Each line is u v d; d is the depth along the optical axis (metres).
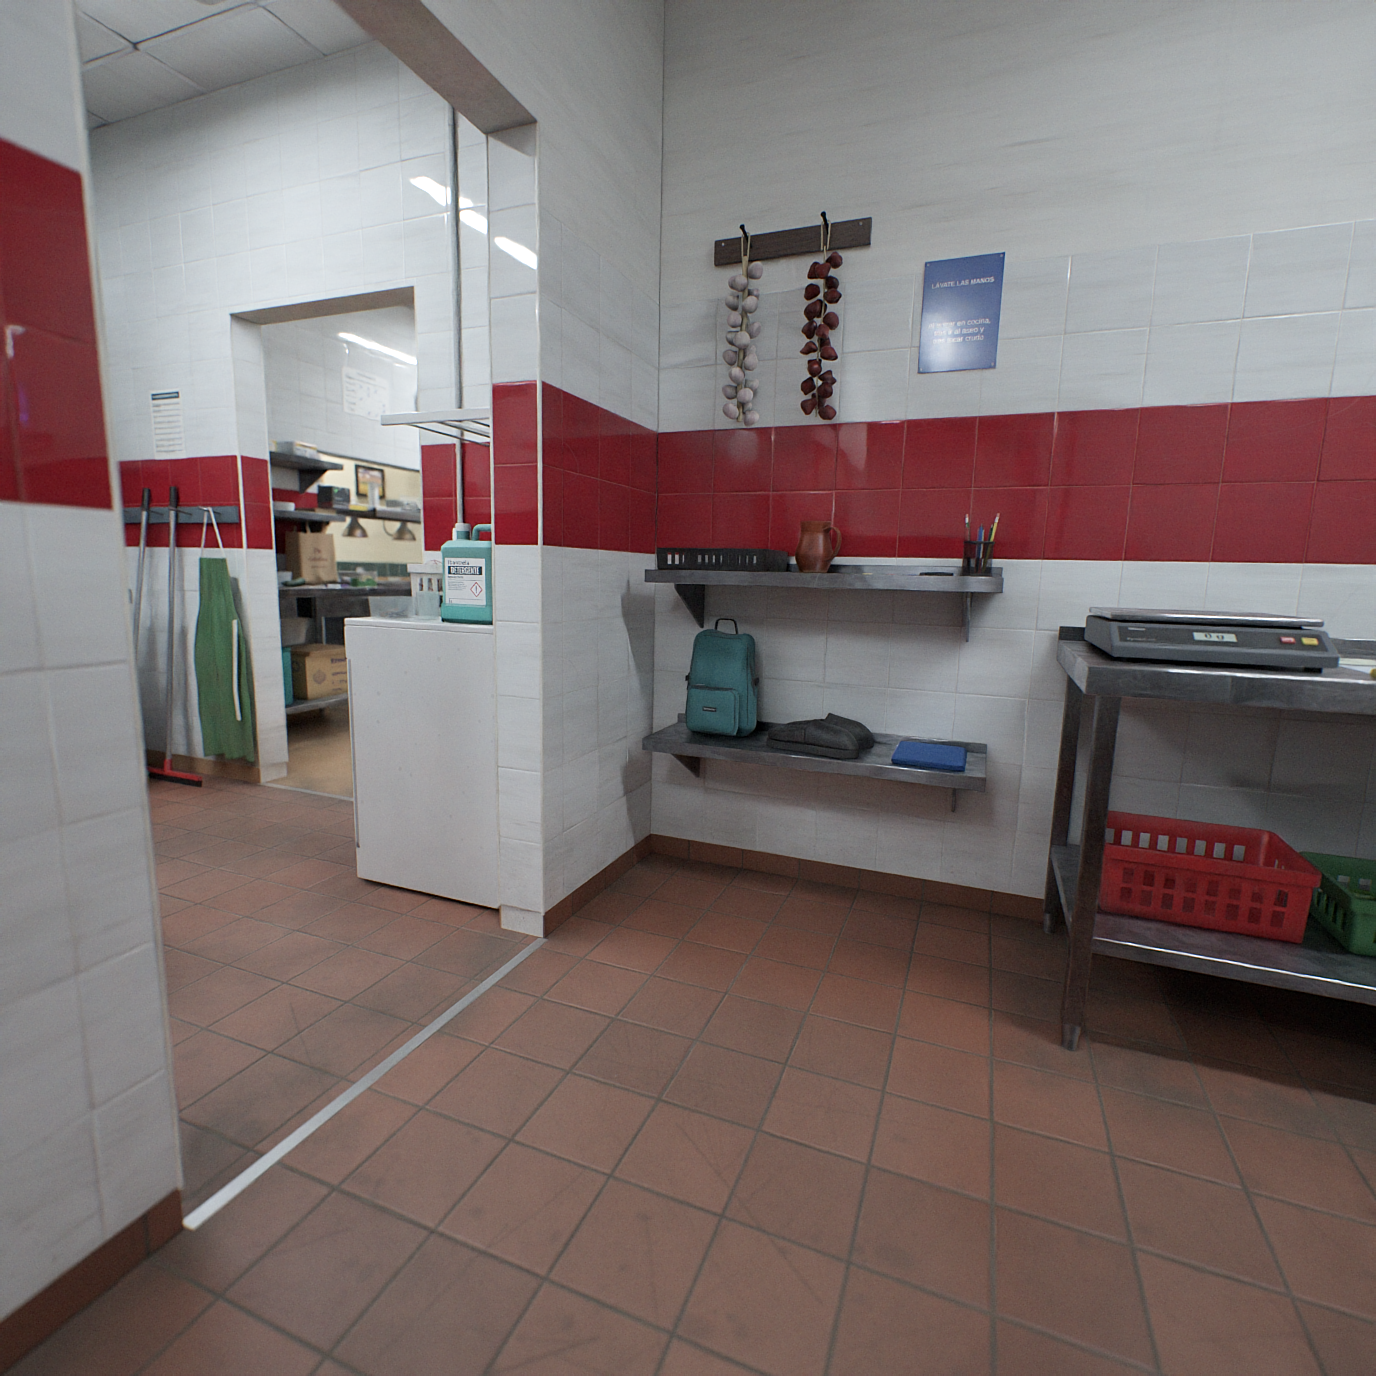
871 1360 0.960
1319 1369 0.962
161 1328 0.979
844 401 2.222
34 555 0.881
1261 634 1.467
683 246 2.344
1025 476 2.067
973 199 2.026
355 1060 1.518
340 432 4.940
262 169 2.930
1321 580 1.851
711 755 2.214
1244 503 1.889
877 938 2.086
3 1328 0.915
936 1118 1.394
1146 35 1.838
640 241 2.243
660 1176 1.245
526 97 1.679
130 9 2.535
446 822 2.203
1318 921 1.655
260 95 2.885
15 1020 0.901
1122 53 1.861
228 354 3.131
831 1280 1.068
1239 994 1.844
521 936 2.048
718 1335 0.987
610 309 2.103
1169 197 1.864
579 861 2.193
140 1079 1.047
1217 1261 1.113
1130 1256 1.118
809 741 2.134
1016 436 2.062
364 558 7.121
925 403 2.139
